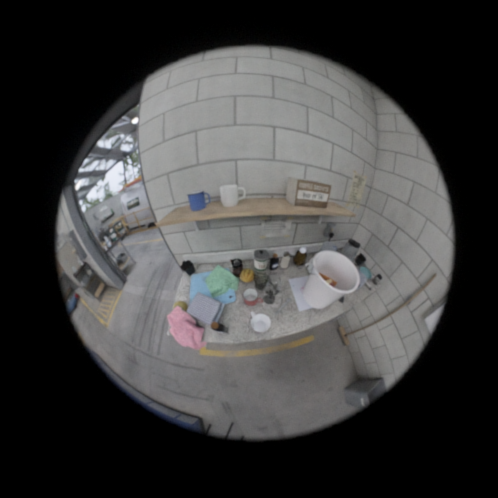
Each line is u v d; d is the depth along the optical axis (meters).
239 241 0.767
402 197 0.282
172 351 0.685
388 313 0.362
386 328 0.314
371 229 0.663
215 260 0.820
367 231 0.713
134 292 1.204
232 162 0.457
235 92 0.193
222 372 0.617
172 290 1.444
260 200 0.545
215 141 0.372
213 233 0.698
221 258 0.815
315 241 0.869
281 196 0.605
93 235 0.536
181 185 0.475
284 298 0.593
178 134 0.294
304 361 0.695
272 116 0.309
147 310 1.035
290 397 0.330
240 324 0.471
